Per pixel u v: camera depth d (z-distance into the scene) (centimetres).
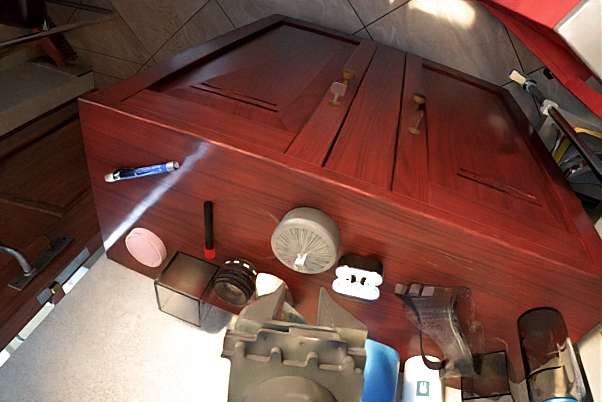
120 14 135.7
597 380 57.8
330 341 18.9
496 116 81.1
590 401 64.7
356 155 49.9
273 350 18.7
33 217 78.4
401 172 48.9
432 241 43.4
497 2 49.9
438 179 51.6
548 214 50.5
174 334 60.7
